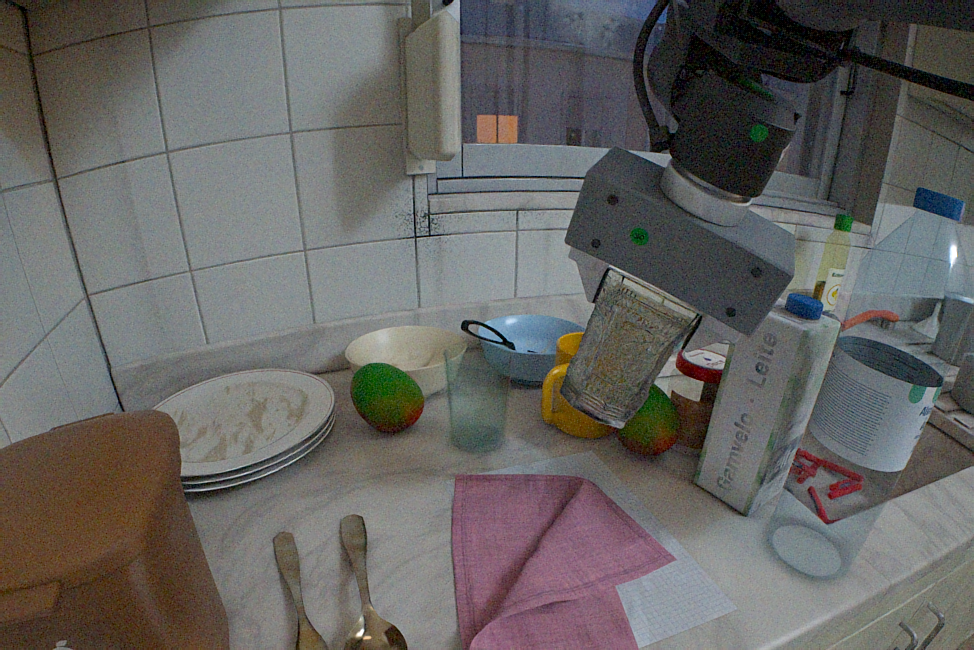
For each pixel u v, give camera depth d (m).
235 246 0.593
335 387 0.685
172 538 0.264
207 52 0.441
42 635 0.218
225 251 0.592
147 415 0.289
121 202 0.509
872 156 0.811
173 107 0.466
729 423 0.447
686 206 0.254
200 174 0.525
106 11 0.370
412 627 0.379
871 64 0.148
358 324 0.694
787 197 0.871
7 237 0.358
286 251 0.620
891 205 0.856
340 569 0.425
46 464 0.234
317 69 0.494
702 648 0.356
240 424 0.564
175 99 0.462
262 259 0.615
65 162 0.454
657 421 0.497
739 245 0.251
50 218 0.450
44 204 0.434
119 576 0.215
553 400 0.583
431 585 0.410
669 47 0.238
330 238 0.628
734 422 0.442
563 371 0.525
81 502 0.214
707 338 0.326
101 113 0.439
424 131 0.509
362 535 0.449
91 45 0.387
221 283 0.614
